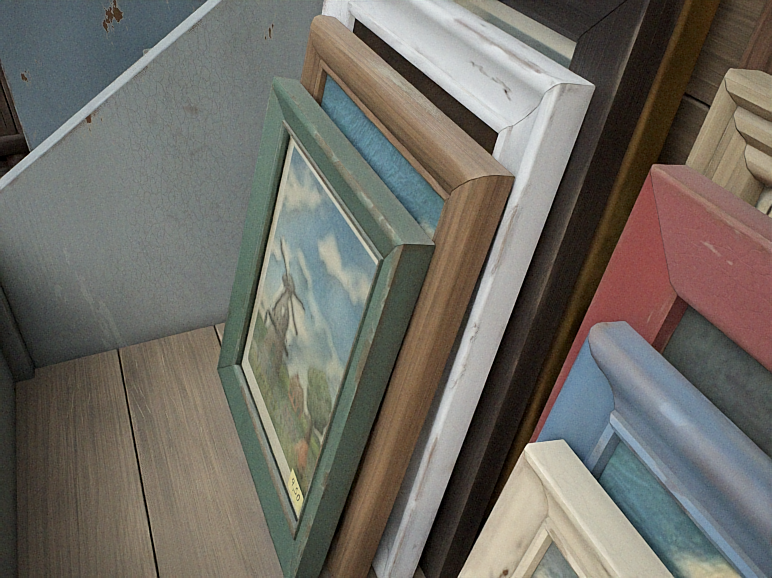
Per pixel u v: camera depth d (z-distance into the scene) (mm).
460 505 447
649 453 251
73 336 669
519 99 335
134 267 652
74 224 606
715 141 263
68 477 573
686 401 241
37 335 654
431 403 432
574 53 318
